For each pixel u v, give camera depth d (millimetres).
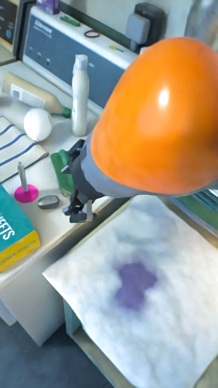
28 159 676
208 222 628
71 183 603
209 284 563
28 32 913
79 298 504
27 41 928
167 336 487
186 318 512
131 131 202
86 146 306
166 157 195
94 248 573
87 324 482
